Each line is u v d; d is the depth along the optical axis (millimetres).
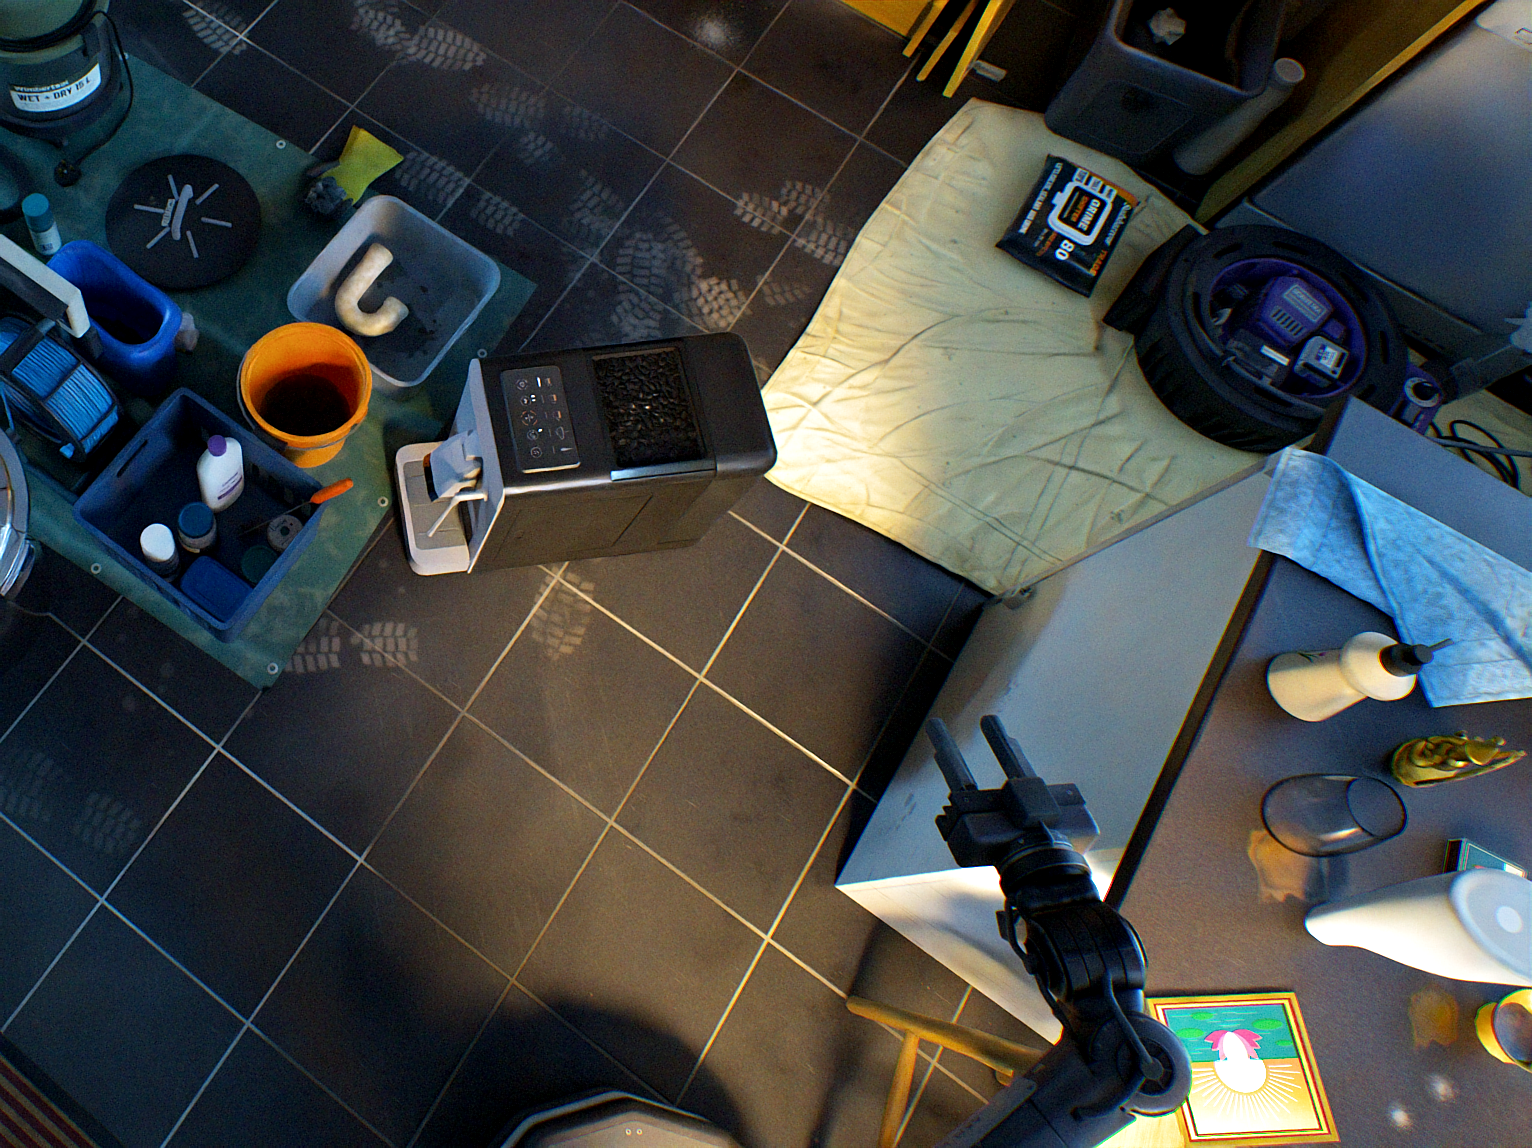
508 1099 2020
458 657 2299
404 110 2773
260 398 2396
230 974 2078
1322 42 2680
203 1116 1996
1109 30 2524
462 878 2149
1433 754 1338
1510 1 2046
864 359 2557
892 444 2484
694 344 2078
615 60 2847
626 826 2192
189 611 2258
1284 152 2476
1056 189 2654
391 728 2245
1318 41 2712
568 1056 2047
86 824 2163
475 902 2135
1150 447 2502
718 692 2291
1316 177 2477
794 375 2540
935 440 2493
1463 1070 1254
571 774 2224
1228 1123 1225
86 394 2216
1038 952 1014
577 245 2652
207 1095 2008
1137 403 2543
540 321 2578
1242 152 2704
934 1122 2028
